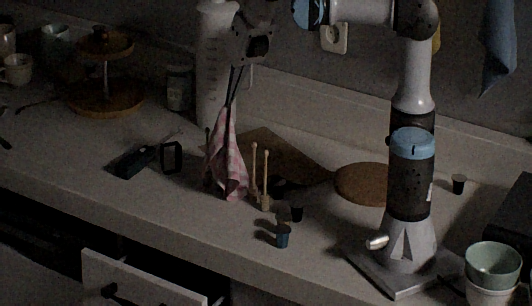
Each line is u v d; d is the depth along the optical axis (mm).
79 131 2564
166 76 2774
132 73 2831
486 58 2324
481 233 2199
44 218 2855
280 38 2633
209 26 2496
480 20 2343
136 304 2122
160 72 2780
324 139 2562
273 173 2402
